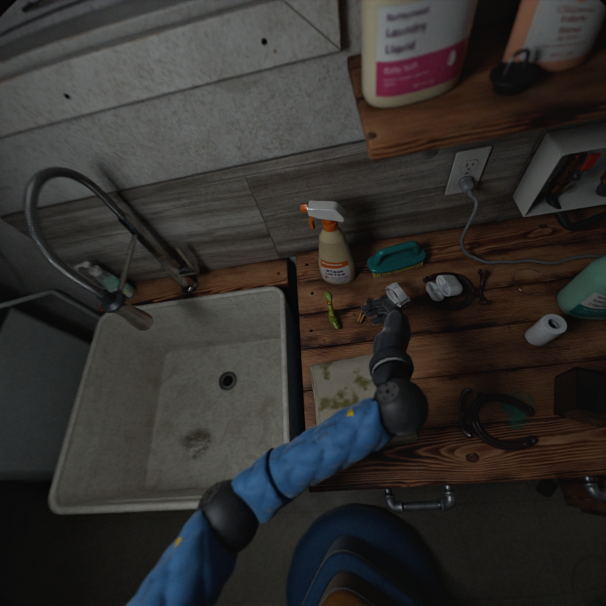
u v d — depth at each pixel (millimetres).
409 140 369
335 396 686
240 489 429
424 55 349
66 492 754
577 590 1091
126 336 1035
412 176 688
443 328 722
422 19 320
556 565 1137
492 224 829
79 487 790
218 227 793
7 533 1542
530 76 353
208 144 603
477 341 694
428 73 366
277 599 1239
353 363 702
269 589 1258
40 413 941
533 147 640
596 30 338
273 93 529
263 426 1032
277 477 419
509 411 617
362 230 837
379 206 763
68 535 1490
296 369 915
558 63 367
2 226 757
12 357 884
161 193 689
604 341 646
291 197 721
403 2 307
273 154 632
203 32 434
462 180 685
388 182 699
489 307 725
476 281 761
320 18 428
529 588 1122
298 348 1013
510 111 359
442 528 1251
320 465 408
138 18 430
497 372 656
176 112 546
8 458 836
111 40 450
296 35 444
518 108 359
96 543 1452
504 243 796
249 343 1185
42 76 467
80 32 446
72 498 761
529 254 769
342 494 1368
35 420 923
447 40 341
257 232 819
